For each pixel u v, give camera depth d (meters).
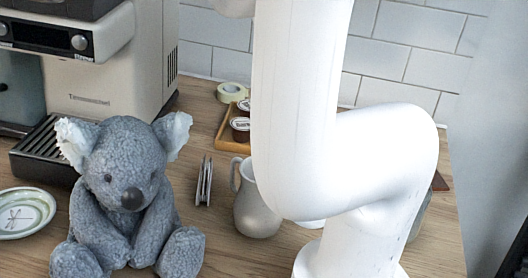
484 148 0.996
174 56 0.877
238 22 0.968
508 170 1.009
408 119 0.412
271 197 0.376
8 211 0.657
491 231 1.095
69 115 0.783
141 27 0.700
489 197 1.052
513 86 0.918
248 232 0.667
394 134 0.397
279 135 0.341
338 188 0.365
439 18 0.877
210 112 0.937
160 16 0.768
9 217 0.649
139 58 0.720
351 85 0.982
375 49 0.933
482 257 1.138
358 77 0.970
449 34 0.888
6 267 0.593
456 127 0.987
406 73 0.943
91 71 0.737
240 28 0.973
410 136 0.404
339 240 0.473
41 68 0.752
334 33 0.296
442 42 0.898
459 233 0.728
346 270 0.482
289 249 0.665
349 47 0.943
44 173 0.698
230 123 0.844
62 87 0.761
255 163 0.379
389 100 0.980
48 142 0.719
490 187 1.039
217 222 0.694
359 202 0.392
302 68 0.309
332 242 0.483
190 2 0.969
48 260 0.608
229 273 0.621
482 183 1.039
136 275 0.603
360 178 0.376
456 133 0.993
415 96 0.963
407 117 0.413
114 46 0.633
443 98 0.952
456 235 0.723
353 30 0.924
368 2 0.891
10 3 0.593
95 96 0.759
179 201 0.721
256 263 0.639
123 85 0.740
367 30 0.918
